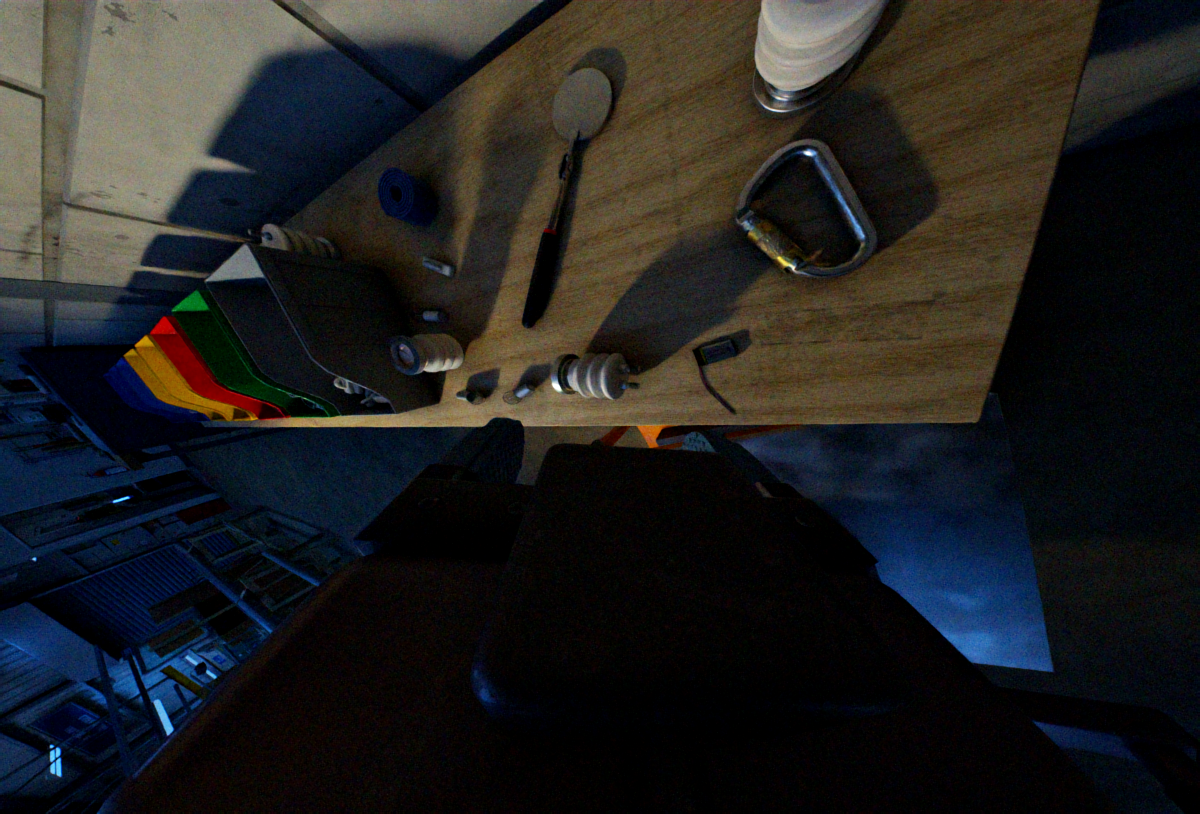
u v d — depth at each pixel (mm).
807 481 346
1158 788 897
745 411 247
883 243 170
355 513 2825
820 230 178
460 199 263
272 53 193
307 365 374
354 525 3014
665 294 231
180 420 886
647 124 188
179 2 159
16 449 4057
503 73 206
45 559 5993
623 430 713
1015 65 125
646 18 166
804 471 342
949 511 299
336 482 2653
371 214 311
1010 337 611
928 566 331
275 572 5008
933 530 313
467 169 248
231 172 294
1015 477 264
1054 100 125
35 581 5941
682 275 221
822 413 224
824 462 329
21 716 5650
